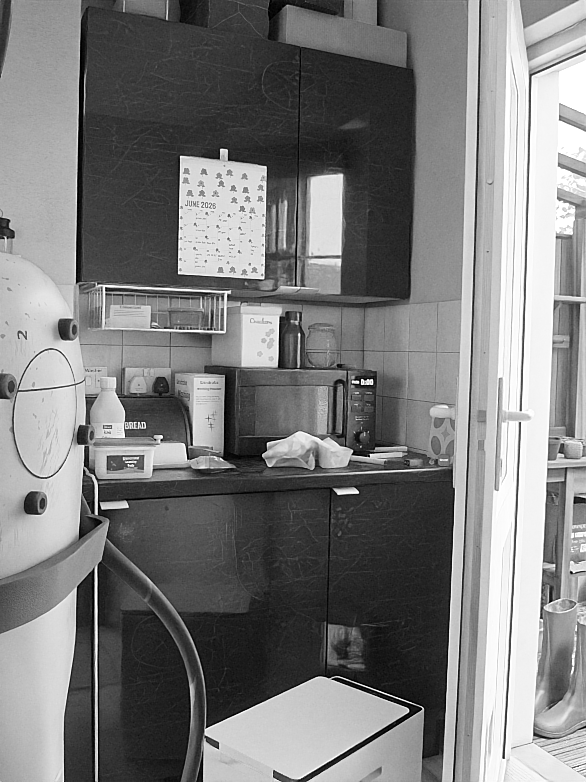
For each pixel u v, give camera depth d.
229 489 1.893
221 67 2.171
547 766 2.250
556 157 2.294
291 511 1.989
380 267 2.424
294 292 2.301
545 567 3.282
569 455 3.182
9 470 0.198
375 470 2.069
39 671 0.218
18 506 0.203
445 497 2.189
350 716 1.581
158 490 1.819
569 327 3.669
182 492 1.844
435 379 2.359
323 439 2.303
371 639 2.114
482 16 1.415
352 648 2.090
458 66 2.251
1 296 0.197
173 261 2.147
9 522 0.200
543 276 2.298
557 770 2.228
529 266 2.195
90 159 2.037
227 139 2.191
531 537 2.338
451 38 2.280
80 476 0.247
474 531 1.464
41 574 0.208
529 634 2.360
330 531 2.041
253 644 1.967
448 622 2.220
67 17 1.960
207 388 2.227
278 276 2.282
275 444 2.099
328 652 2.060
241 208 2.212
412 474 2.113
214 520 1.903
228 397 2.270
